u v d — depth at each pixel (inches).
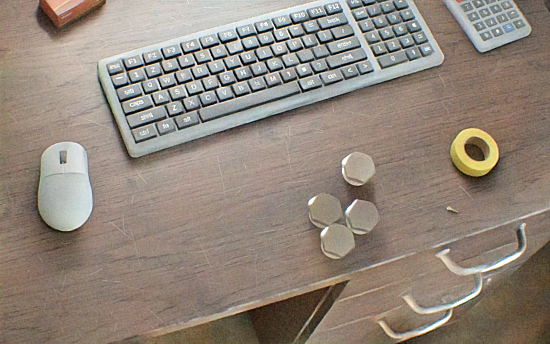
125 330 36.17
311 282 38.56
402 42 44.45
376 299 49.80
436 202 41.44
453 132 43.43
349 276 39.40
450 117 43.82
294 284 38.39
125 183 39.26
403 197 41.27
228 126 41.11
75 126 40.15
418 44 44.80
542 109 45.11
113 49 42.40
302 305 52.28
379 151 42.20
